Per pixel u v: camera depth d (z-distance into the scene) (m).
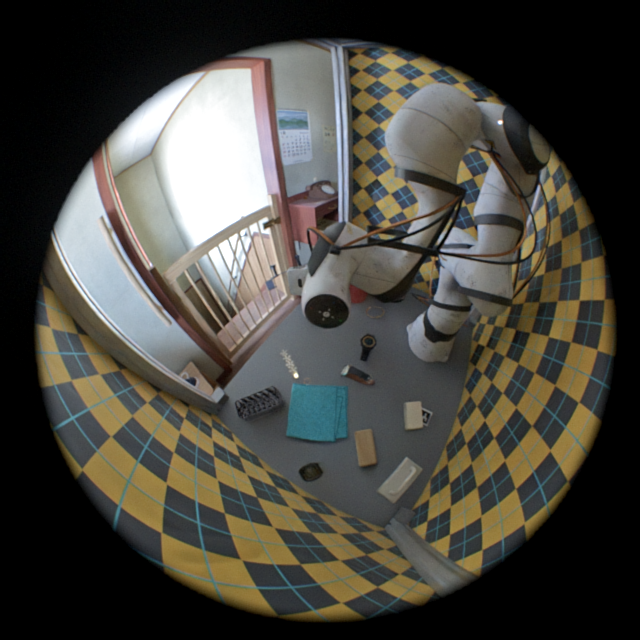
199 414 0.365
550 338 0.150
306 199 1.061
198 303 3.994
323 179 1.131
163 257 2.647
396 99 0.190
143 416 0.149
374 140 0.365
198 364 1.016
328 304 0.272
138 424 0.125
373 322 0.652
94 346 0.112
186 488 0.108
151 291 0.570
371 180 0.501
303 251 1.430
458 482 0.227
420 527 0.201
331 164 1.084
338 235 0.251
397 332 0.623
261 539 0.100
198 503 0.099
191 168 1.035
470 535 0.078
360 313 0.678
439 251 0.239
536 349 0.189
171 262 2.879
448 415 0.441
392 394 0.502
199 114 0.430
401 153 0.141
